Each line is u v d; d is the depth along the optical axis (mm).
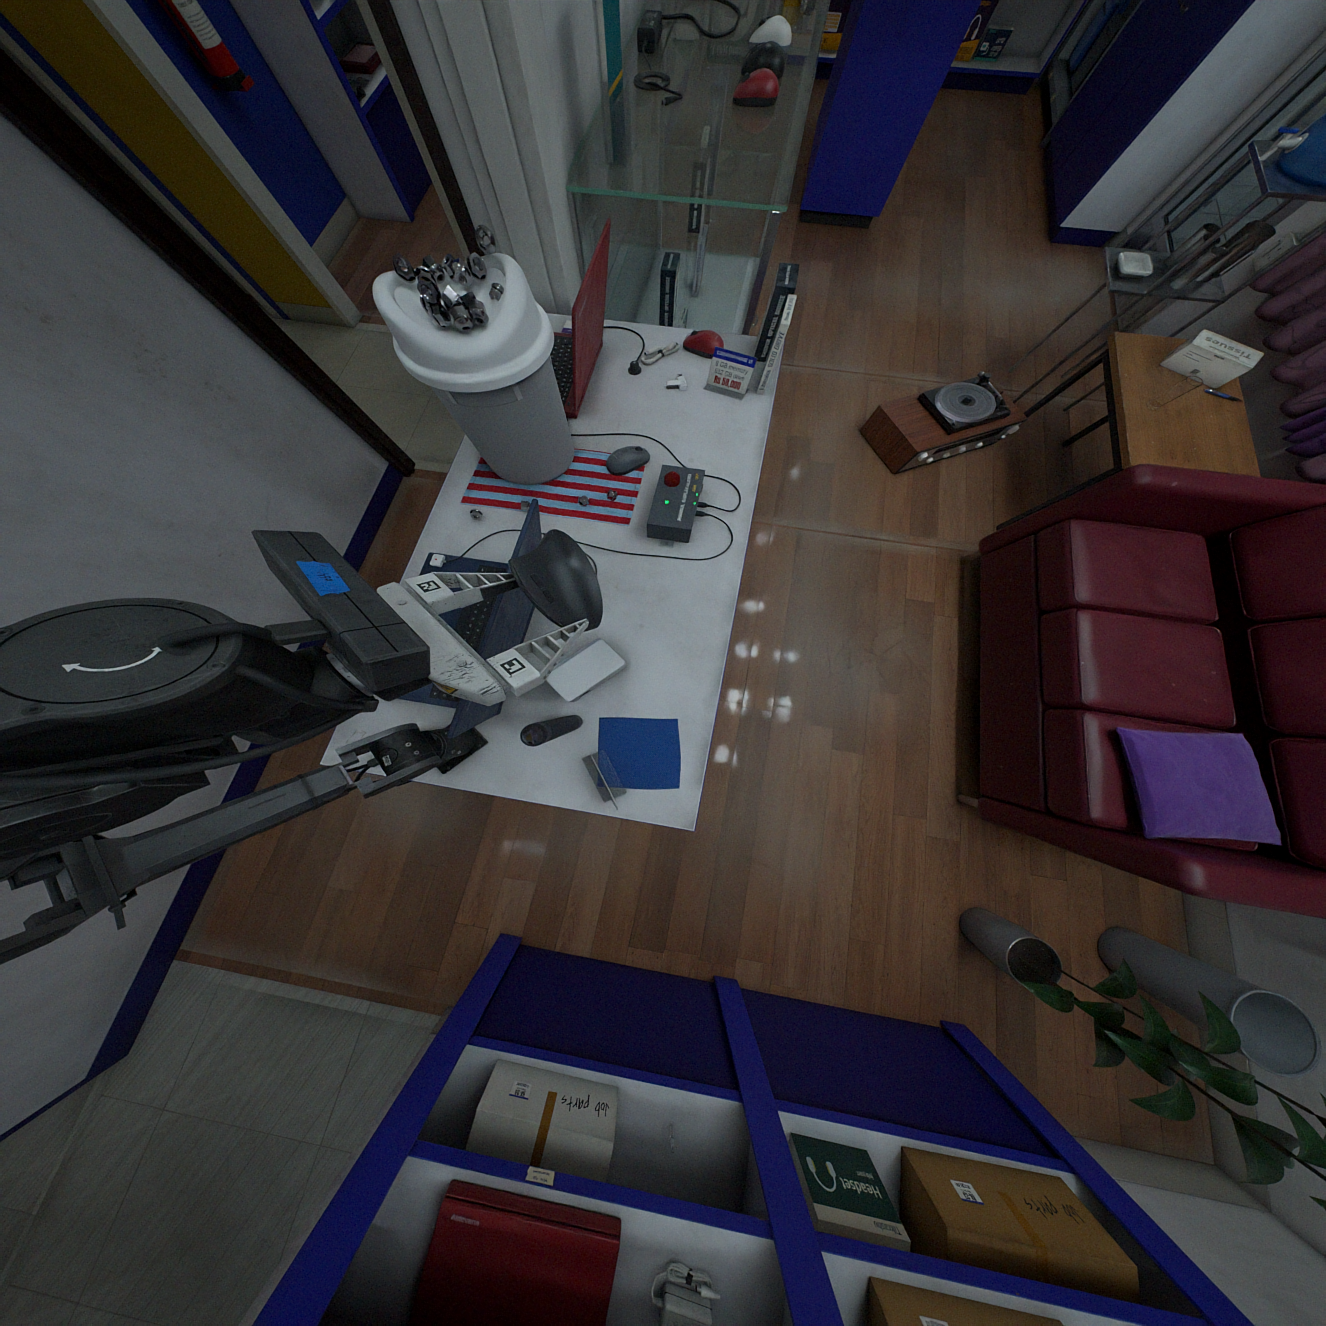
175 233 801
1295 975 955
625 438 681
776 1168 666
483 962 1030
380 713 554
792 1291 526
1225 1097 1013
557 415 542
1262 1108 958
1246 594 950
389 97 1789
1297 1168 896
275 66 1555
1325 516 865
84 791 126
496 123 523
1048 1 2075
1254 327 1306
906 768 1276
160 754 136
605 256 569
